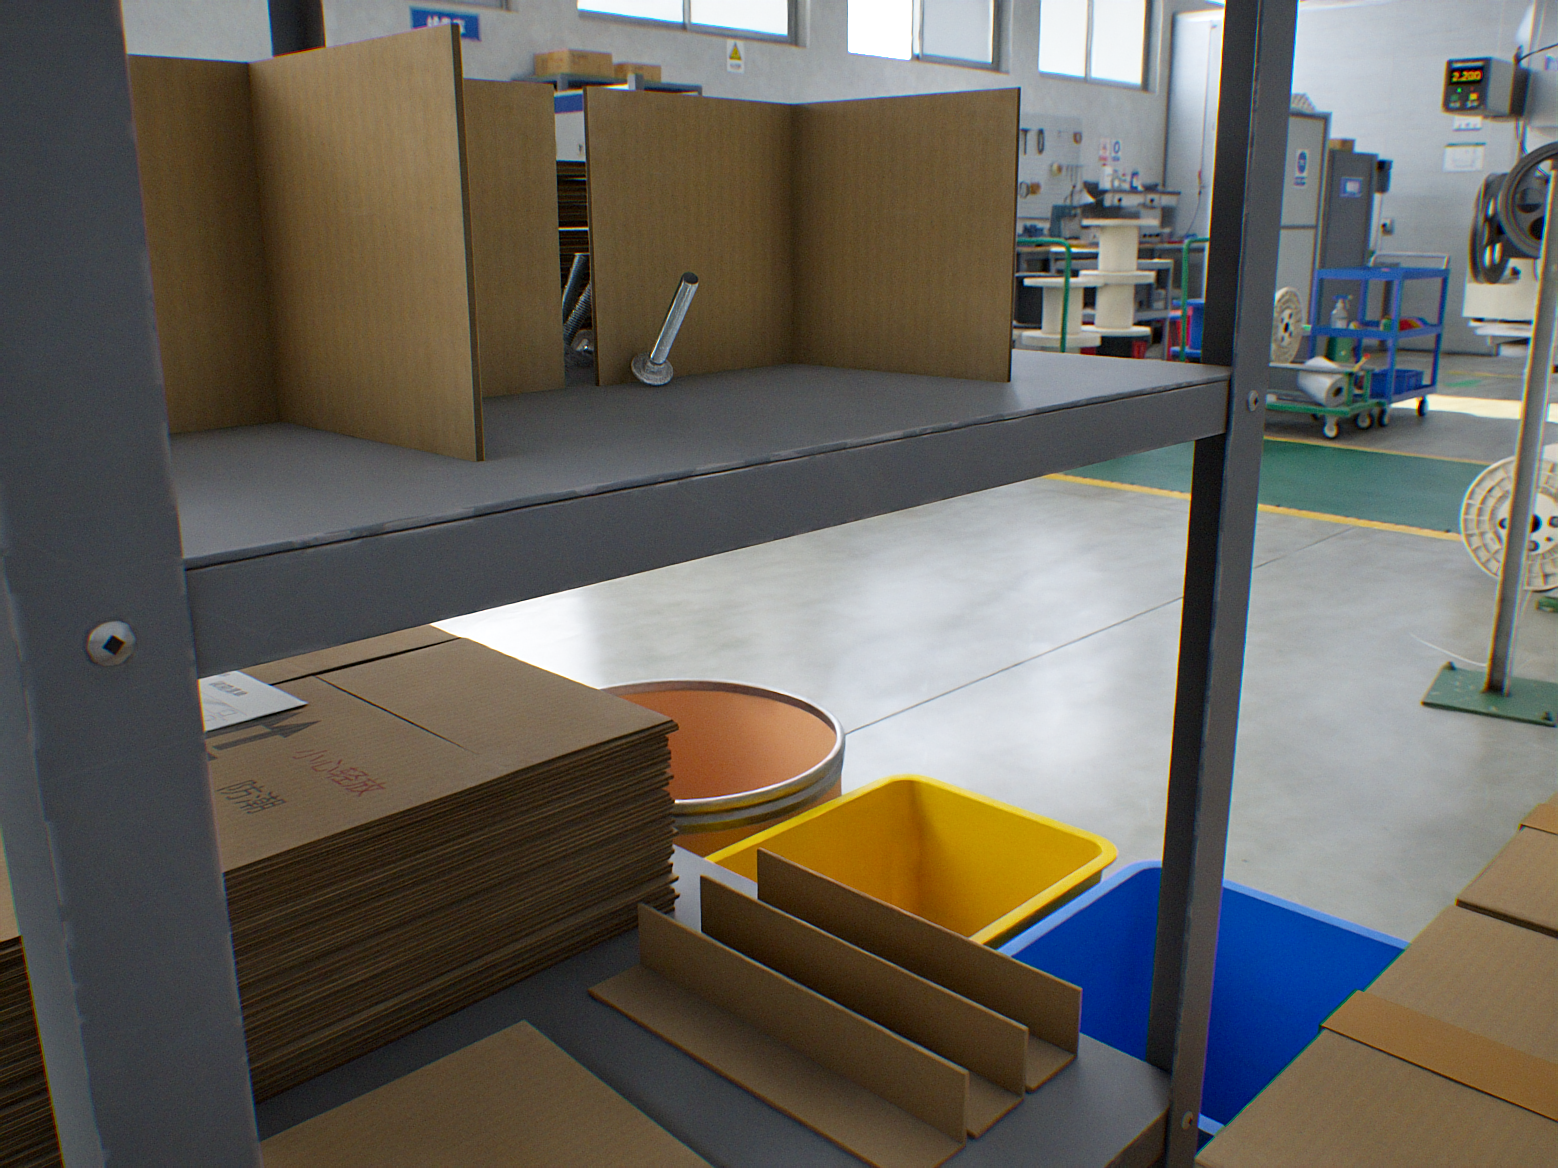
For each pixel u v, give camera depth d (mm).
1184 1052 779
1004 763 2698
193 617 315
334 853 793
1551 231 2808
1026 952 1180
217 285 496
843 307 695
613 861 963
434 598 362
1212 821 748
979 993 879
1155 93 12056
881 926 931
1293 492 5327
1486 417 7391
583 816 940
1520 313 3175
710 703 1779
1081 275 7263
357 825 796
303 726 952
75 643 293
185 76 474
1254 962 1268
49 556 286
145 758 309
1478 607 3762
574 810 932
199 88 479
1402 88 10782
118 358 289
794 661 3325
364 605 347
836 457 469
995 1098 791
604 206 613
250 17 3279
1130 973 1327
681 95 635
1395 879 2211
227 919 331
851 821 1482
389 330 455
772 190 691
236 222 497
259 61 484
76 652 293
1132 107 11792
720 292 676
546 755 900
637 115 618
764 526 449
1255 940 1265
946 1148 748
